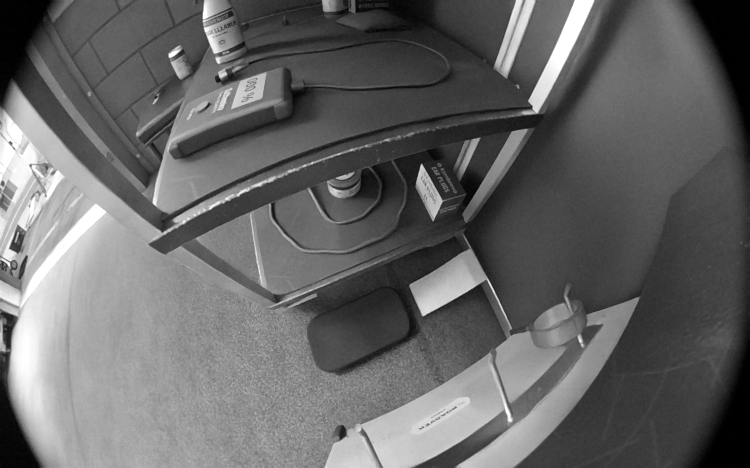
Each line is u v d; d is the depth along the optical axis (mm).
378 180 581
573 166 267
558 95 240
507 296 552
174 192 171
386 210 551
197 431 440
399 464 191
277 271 482
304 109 215
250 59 297
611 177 204
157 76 550
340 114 210
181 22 445
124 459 295
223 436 449
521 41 249
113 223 746
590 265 280
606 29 110
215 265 251
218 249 703
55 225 740
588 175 244
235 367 546
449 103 226
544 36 205
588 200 257
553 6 159
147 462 331
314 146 190
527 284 463
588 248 279
